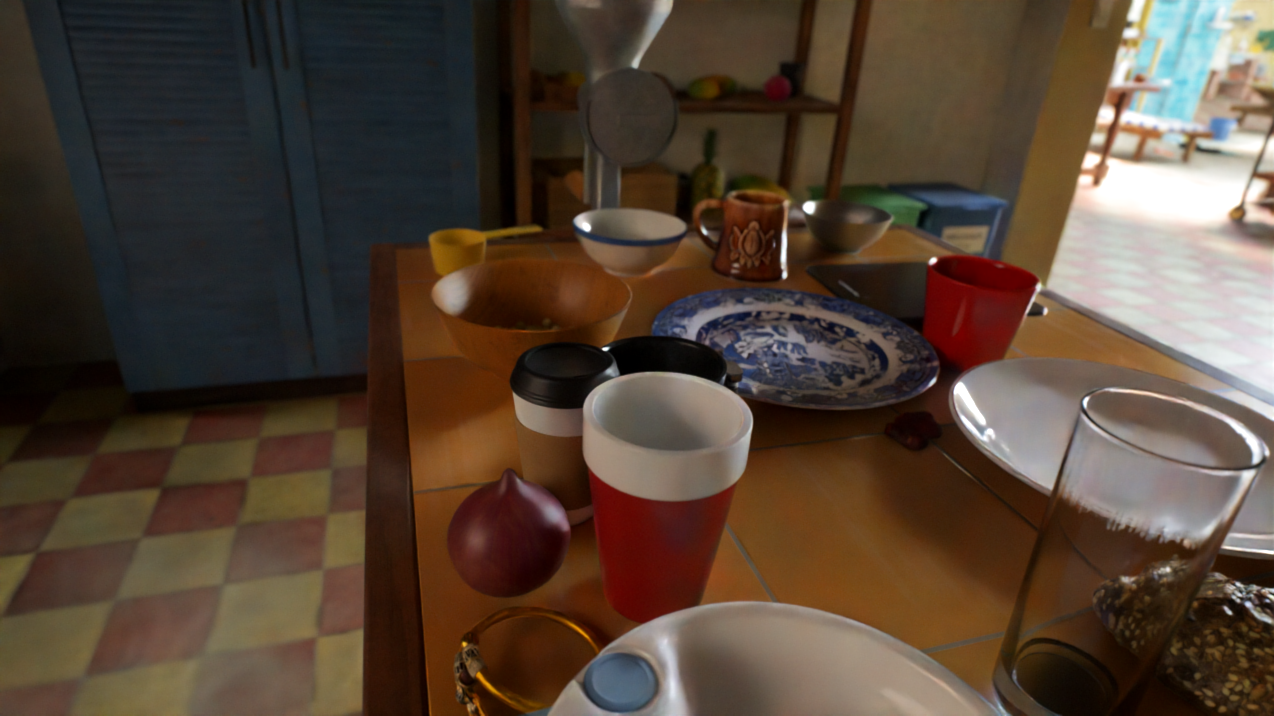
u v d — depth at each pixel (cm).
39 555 167.1
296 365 224.1
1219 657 36.6
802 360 69.8
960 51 291.8
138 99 185.5
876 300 81.9
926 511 51.1
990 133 311.6
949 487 53.8
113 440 208.5
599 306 70.0
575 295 71.7
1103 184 599.3
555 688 36.7
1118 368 67.8
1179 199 563.5
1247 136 904.7
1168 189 595.0
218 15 182.3
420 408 59.9
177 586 160.8
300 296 215.9
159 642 147.4
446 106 206.0
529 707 33.3
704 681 34.4
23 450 202.2
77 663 142.0
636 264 87.1
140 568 165.1
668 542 36.8
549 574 41.0
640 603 39.4
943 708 32.1
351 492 193.1
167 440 209.9
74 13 175.1
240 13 183.1
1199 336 319.4
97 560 166.6
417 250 94.6
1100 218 497.5
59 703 134.2
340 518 183.7
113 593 158.2
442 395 62.0
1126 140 822.6
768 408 62.8
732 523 48.9
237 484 193.7
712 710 33.7
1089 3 276.3
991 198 289.8
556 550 40.8
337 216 209.8
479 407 60.5
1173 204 547.0
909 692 33.1
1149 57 858.6
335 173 205.4
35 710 132.7
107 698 135.6
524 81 214.2
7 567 163.3
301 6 186.5
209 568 166.1
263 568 167.0
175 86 186.8
